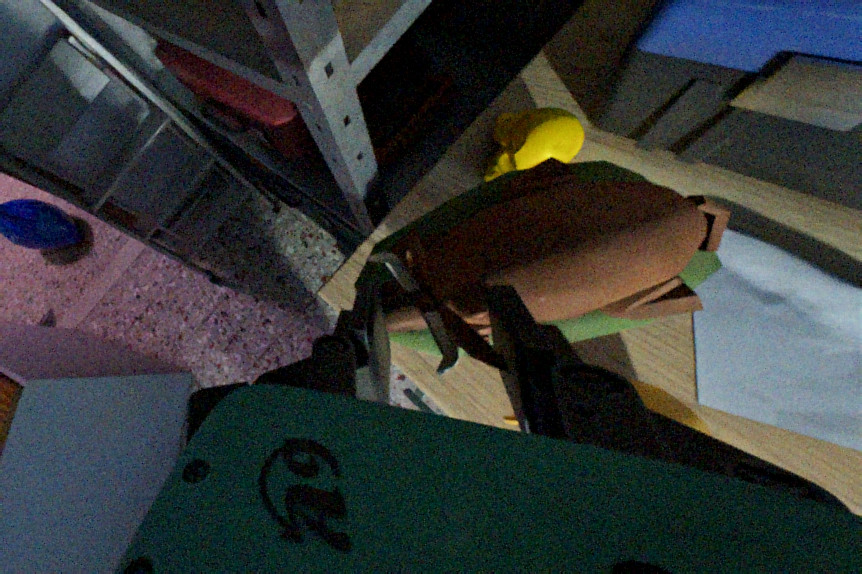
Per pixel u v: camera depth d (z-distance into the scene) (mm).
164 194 1222
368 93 708
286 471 60
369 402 74
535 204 127
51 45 1014
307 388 91
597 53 367
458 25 711
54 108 935
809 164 244
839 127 210
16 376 835
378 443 63
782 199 269
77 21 1018
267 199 1381
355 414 71
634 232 109
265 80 334
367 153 382
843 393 227
